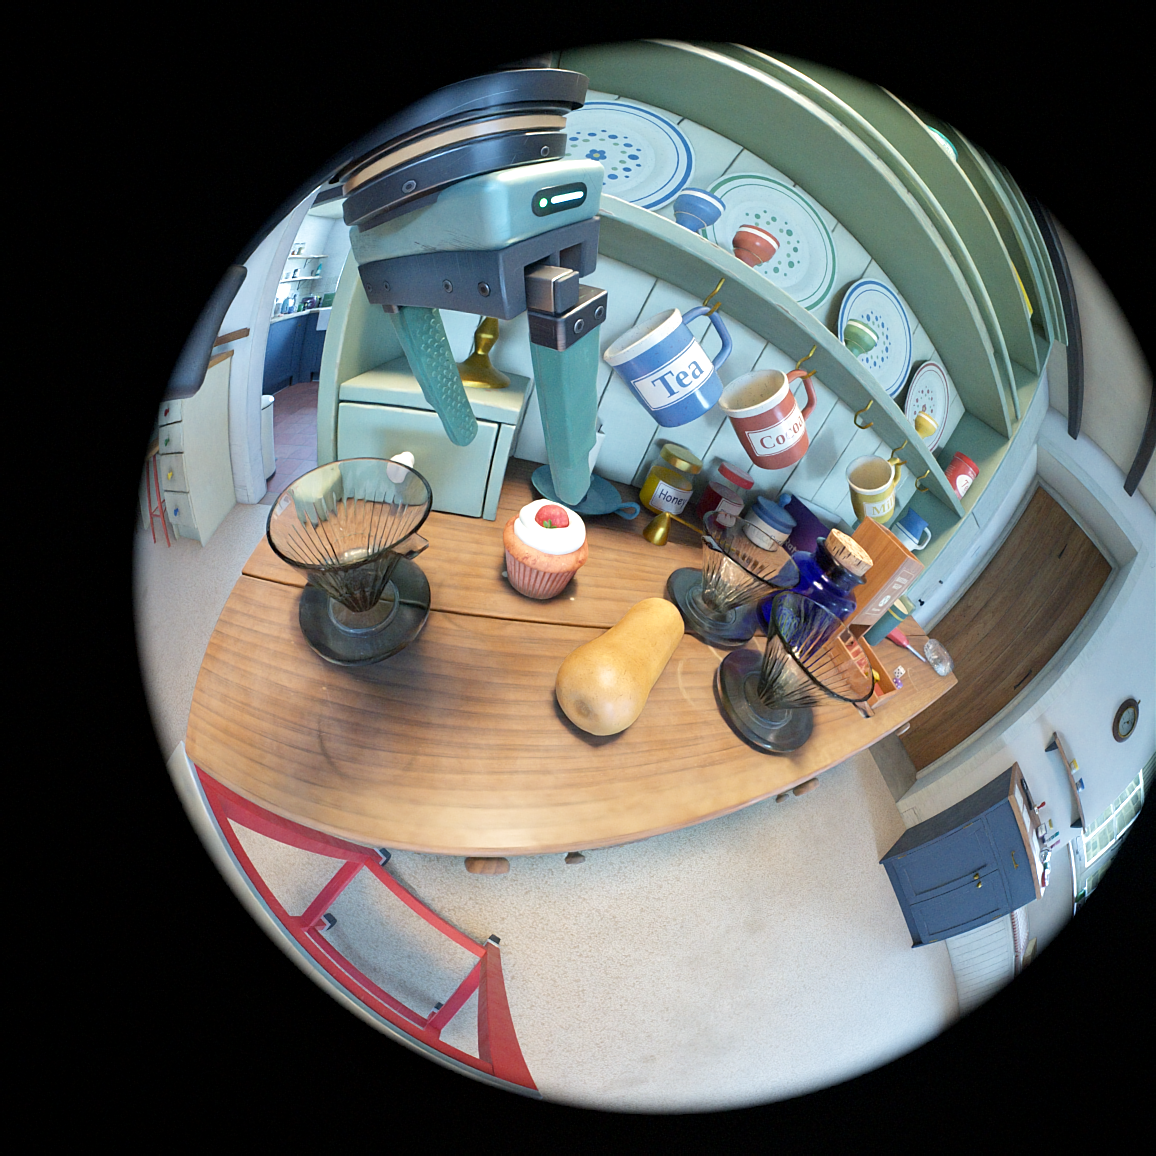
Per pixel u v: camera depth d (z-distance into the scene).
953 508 0.617
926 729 1.612
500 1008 0.102
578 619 0.277
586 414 0.110
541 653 0.235
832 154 0.108
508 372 0.350
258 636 0.103
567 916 0.562
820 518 0.705
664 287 0.328
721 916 0.688
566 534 0.246
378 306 0.160
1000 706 1.177
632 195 0.202
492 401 0.245
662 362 0.239
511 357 0.340
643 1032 0.260
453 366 0.119
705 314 0.243
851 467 0.475
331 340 0.126
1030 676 1.030
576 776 0.178
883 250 0.263
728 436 0.517
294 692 0.106
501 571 0.275
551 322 0.063
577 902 0.610
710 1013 0.351
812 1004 0.351
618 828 0.162
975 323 0.254
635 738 0.217
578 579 0.314
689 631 0.330
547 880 0.632
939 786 1.110
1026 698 0.971
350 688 0.137
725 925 0.661
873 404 0.372
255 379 0.439
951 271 0.192
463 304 0.055
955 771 1.060
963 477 0.569
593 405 0.111
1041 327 0.258
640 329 0.272
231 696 0.063
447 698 0.173
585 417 0.111
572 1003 0.315
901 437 0.430
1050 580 0.984
